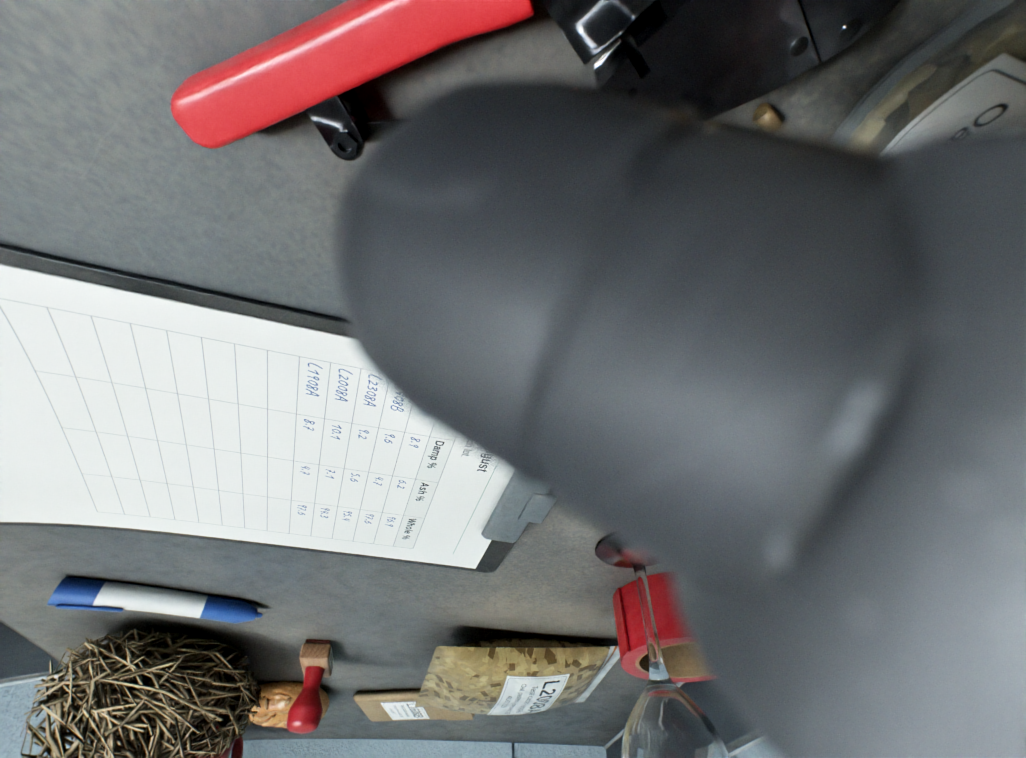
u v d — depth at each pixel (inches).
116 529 15.17
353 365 10.76
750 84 6.66
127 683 18.29
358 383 11.13
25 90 7.59
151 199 8.50
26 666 32.69
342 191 8.39
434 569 17.39
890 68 7.34
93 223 8.81
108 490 13.76
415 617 20.04
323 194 8.42
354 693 26.30
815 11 6.21
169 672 18.70
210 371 10.87
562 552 16.63
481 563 16.86
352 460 12.99
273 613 19.65
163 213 8.66
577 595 18.78
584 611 19.72
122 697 18.55
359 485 13.74
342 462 13.04
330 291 9.70
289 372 10.90
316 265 9.32
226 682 20.09
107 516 14.60
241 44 7.04
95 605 17.16
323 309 9.99
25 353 10.53
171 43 7.08
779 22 6.25
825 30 6.33
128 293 9.53
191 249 9.11
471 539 15.72
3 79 7.54
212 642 21.45
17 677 32.46
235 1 6.76
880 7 6.25
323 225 8.79
